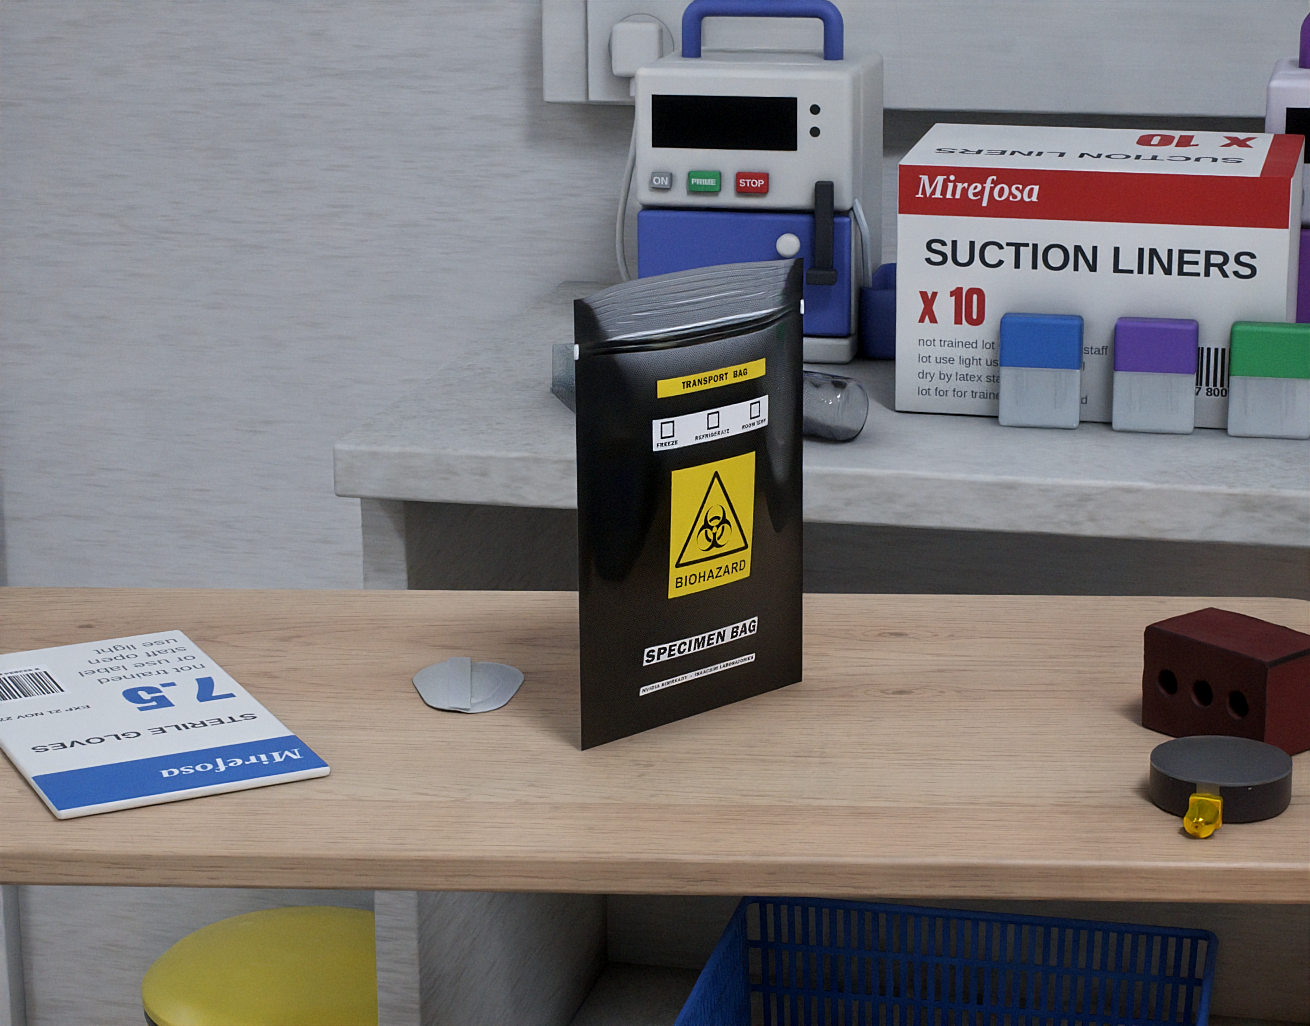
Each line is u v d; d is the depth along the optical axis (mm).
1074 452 1799
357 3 2341
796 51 2110
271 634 1612
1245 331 1813
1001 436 1840
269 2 2358
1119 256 1837
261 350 2433
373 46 2347
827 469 1771
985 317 1870
